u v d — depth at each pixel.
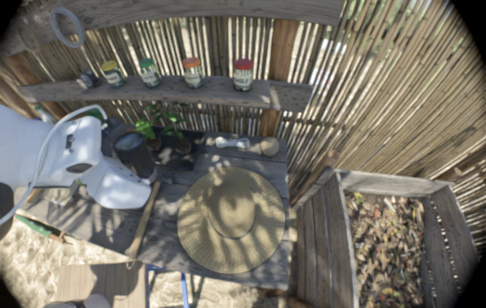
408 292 0.730
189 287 1.054
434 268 0.702
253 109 0.838
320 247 0.837
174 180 0.662
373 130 0.807
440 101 0.566
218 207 0.477
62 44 0.604
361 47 0.501
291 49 0.480
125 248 0.502
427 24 0.371
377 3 0.380
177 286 1.054
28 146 0.128
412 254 0.827
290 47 0.473
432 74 0.496
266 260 0.488
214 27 0.539
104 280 0.515
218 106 0.922
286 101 0.597
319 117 0.818
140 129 0.635
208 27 0.545
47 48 0.620
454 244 0.622
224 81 0.533
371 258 0.851
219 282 1.081
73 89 0.666
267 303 0.996
